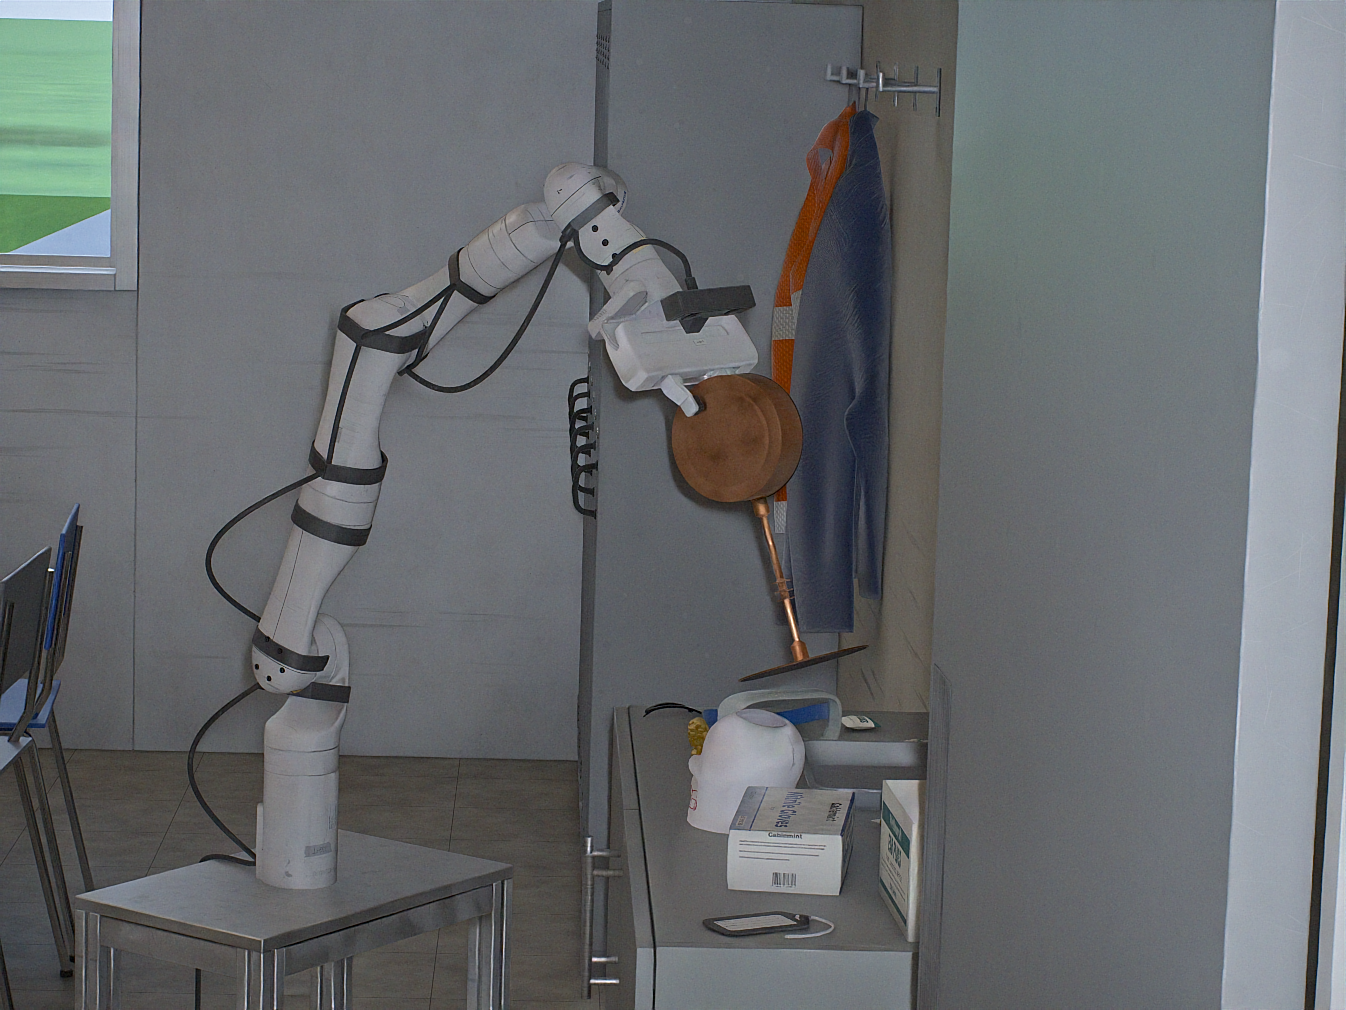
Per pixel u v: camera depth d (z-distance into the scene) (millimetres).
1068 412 2009
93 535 8116
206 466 8102
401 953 6489
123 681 8166
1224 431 1617
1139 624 1799
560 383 8105
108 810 7568
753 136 6168
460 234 8048
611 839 4493
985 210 2322
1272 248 1551
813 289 5589
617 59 6140
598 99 7414
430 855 4380
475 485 8131
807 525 5591
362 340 3995
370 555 8145
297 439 8101
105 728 8180
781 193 6184
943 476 2483
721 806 3836
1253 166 1571
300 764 4168
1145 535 1789
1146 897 1767
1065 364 2021
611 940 4354
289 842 4182
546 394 8107
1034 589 2107
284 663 4133
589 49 7999
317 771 4176
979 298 2339
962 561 2389
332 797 4199
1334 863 1522
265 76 7982
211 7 7956
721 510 6259
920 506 5029
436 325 4058
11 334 8043
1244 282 1584
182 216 8020
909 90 4915
